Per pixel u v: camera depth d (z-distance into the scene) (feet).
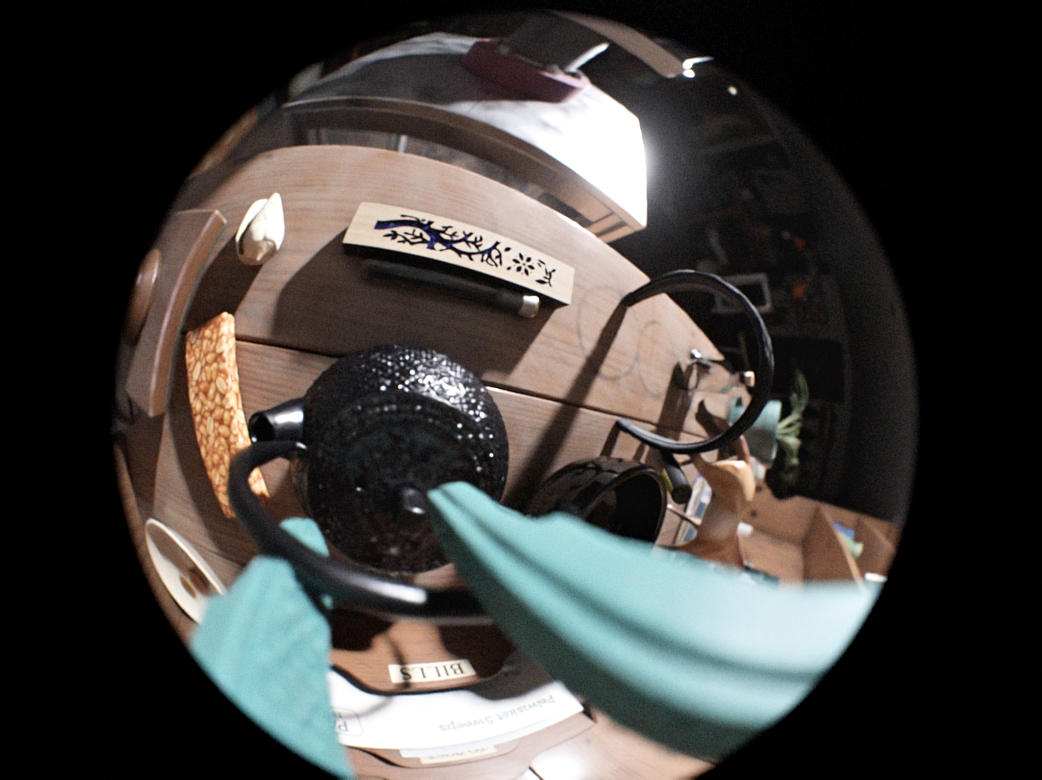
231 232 0.178
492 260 0.445
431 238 0.383
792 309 7.045
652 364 0.810
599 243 0.634
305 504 0.259
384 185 0.347
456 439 0.300
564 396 0.637
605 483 0.426
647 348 0.786
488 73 0.277
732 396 1.407
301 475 0.250
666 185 5.408
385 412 0.256
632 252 4.682
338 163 0.270
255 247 0.196
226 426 0.244
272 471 0.336
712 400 1.168
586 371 0.662
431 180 0.392
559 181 0.636
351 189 0.314
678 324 0.887
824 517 0.930
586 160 0.571
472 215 0.456
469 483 0.316
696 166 5.939
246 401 0.295
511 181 3.152
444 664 0.366
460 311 0.485
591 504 0.406
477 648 0.445
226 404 0.242
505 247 0.449
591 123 0.556
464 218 0.449
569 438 0.664
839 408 4.687
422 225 0.369
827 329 5.080
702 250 6.013
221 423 0.237
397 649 0.366
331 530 0.235
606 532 0.680
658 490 0.542
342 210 0.321
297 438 0.249
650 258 5.033
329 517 0.234
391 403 0.259
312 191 0.267
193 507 0.196
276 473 0.341
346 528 0.244
